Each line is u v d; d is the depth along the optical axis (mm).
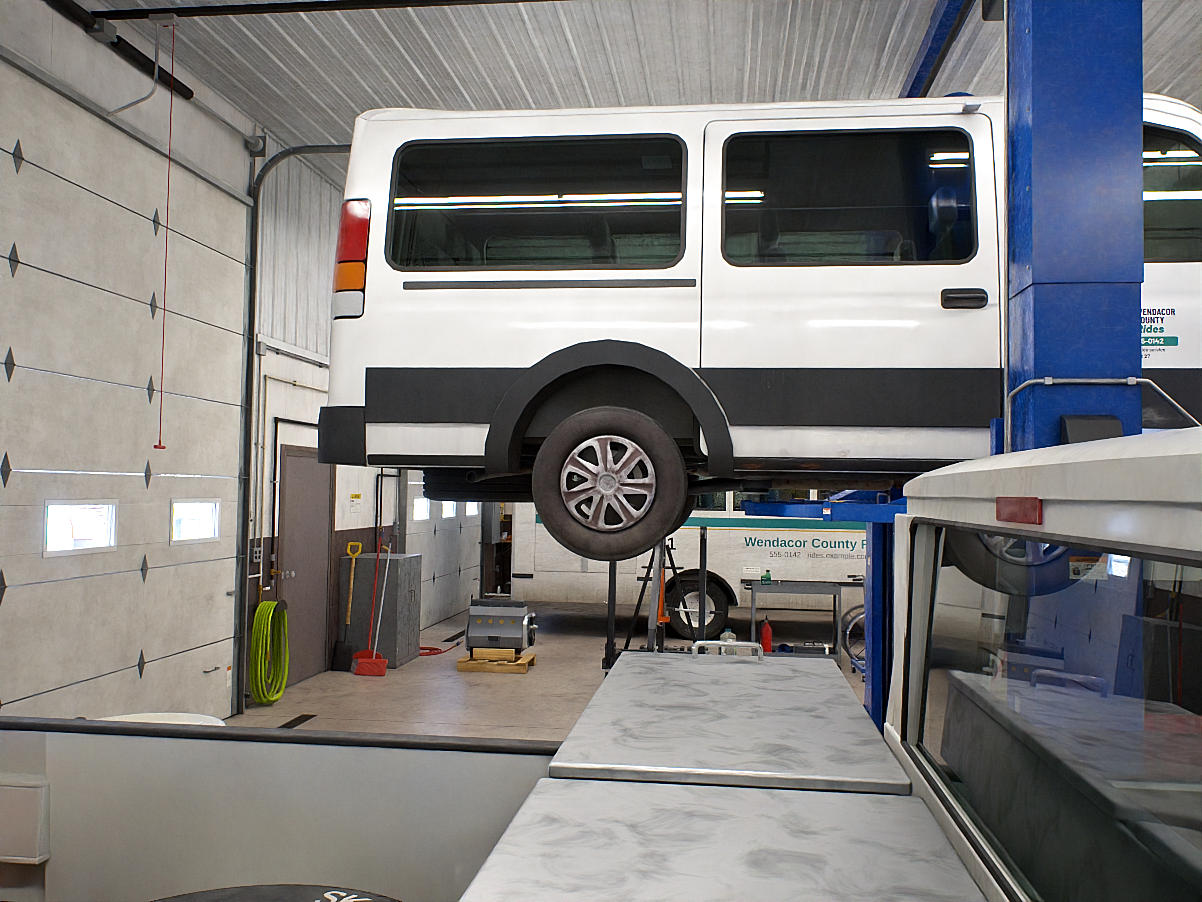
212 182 7176
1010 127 3599
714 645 2142
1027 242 3379
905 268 4386
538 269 4578
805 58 6688
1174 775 5130
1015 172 3530
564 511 4537
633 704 1674
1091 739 3246
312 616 9234
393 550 11459
